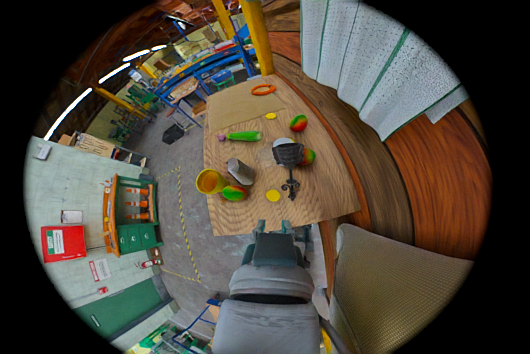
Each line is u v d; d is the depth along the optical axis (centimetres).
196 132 181.8
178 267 137.4
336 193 32.8
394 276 5.1
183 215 151.0
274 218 36.5
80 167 60.2
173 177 173.3
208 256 127.8
